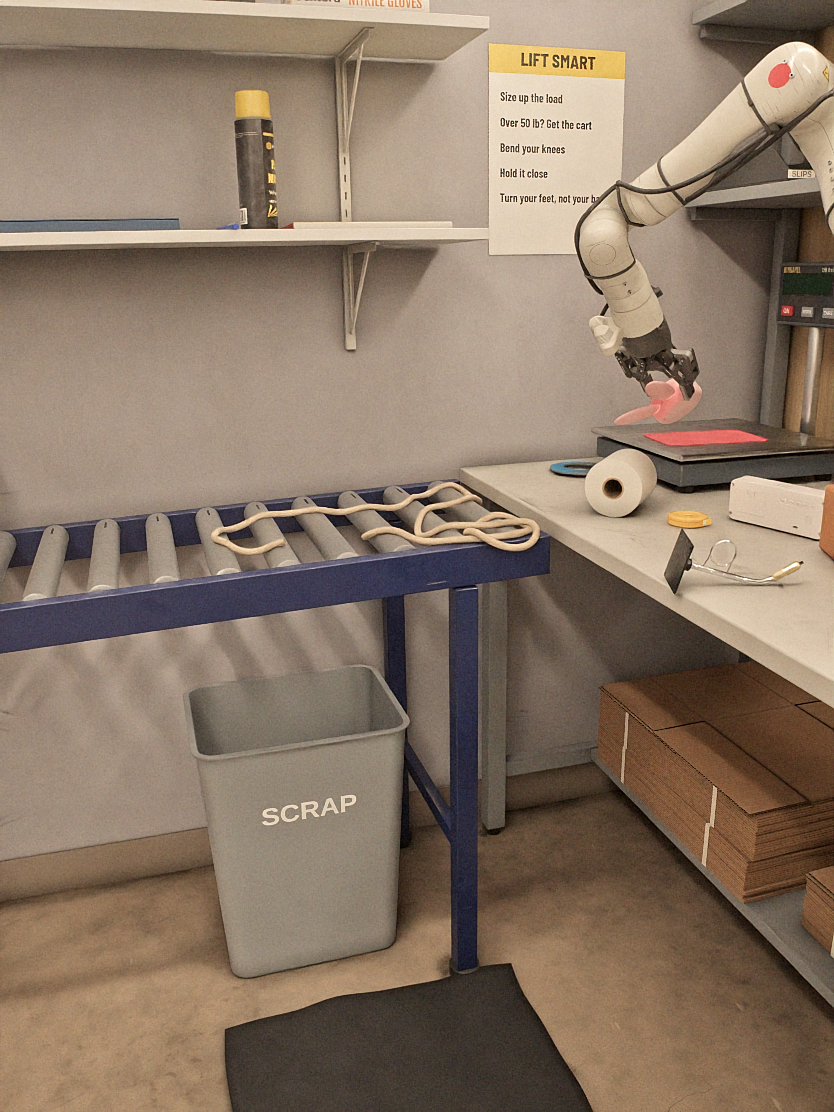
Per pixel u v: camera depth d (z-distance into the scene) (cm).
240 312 180.7
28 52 158.1
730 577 122.7
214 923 192.5
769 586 122.9
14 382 172.3
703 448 176.4
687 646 234.4
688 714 197.5
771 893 167.6
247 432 187.5
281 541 153.0
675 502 168.2
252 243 161.6
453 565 151.7
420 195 184.4
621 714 204.5
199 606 141.2
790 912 163.7
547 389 203.9
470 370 197.6
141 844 205.3
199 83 167.3
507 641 218.6
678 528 151.3
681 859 210.8
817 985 148.3
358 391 191.8
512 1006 167.2
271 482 191.8
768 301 213.8
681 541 123.2
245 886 169.5
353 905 178.0
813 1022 163.2
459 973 174.9
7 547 165.5
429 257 188.4
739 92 115.4
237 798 163.0
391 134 179.5
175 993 173.3
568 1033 162.6
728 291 210.1
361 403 192.7
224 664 199.8
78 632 136.9
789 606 115.5
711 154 119.7
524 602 217.1
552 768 221.7
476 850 168.4
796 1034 160.7
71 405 176.4
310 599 146.1
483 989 171.3
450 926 190.6
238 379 184.1
